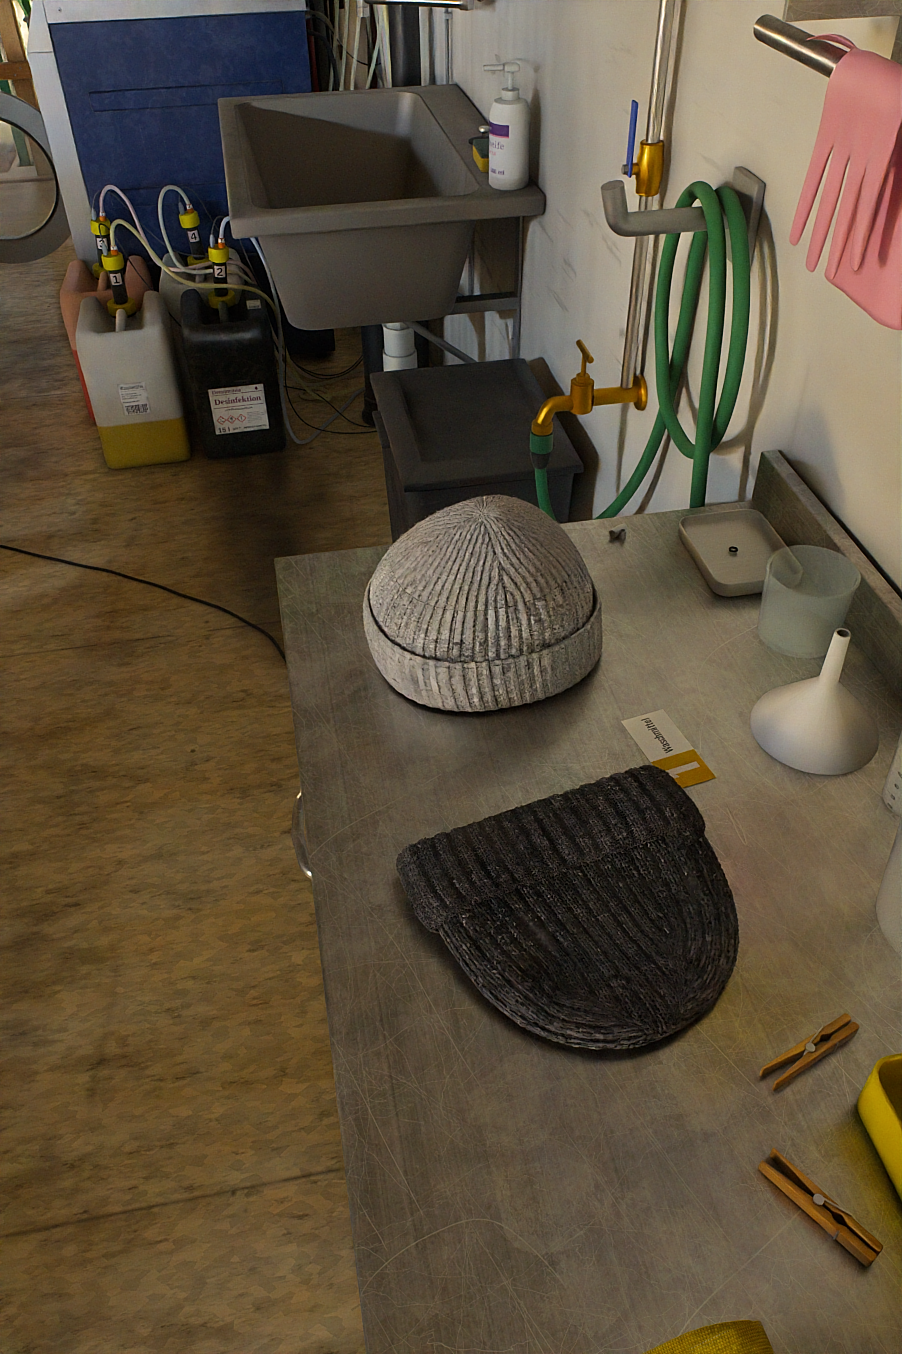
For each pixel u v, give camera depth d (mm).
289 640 970
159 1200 1453
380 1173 611
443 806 819
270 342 2740
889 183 690
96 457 2946
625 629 977
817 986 698
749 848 785
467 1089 648
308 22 3198
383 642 882
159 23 2698
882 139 648
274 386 2820
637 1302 560
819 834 794
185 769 2056
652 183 1286
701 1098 642
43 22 2646
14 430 3065
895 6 779
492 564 847
